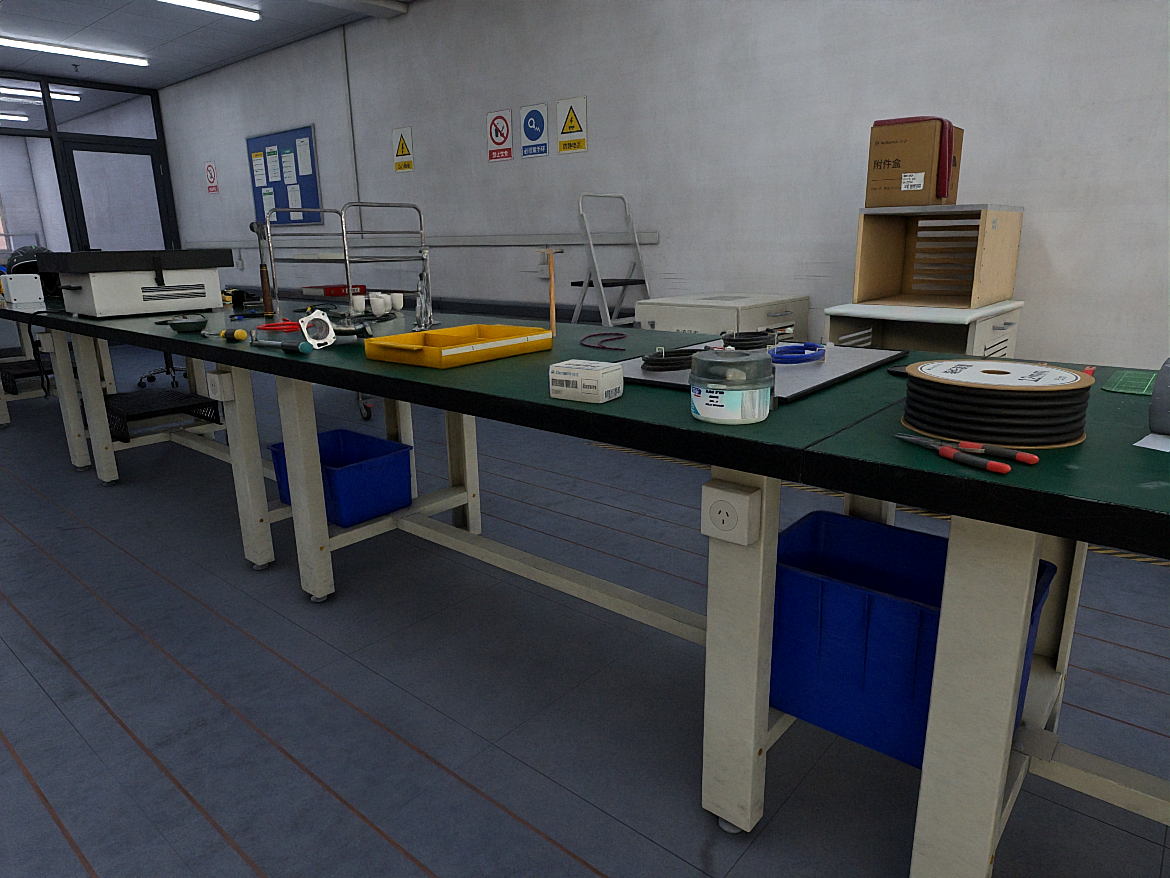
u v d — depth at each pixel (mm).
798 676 1336
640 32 4109
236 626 2128
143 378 6126
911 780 1486
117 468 3658
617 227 4480
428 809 1431
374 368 1554
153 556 2616
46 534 2833
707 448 1009
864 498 1736
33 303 3516
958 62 3158
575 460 3665
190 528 2869
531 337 1721
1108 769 1223
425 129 5407
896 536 1439
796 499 3074
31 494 3294
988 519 795
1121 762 1526
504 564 2091
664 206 4238
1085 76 2892
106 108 9032
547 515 2942
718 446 997
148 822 1410
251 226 2600
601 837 1357
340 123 6053
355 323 1880
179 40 6121
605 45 4273
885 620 1201
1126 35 2788
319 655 1971
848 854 1311
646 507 3011
